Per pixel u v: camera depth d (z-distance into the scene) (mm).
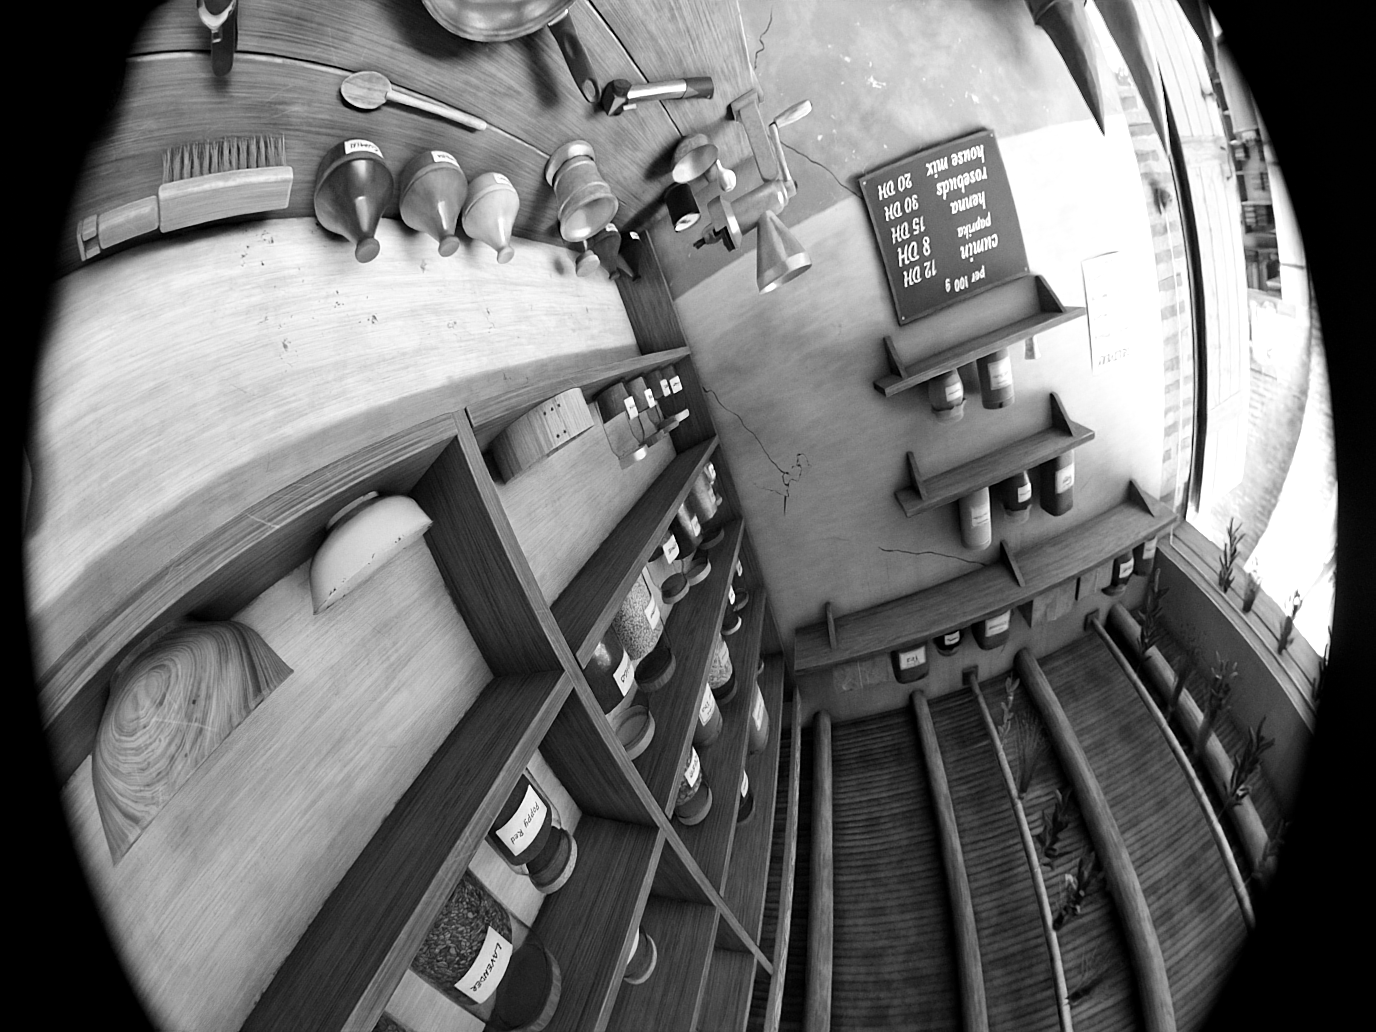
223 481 165
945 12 459
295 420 244
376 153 242
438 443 275
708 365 1072
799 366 984
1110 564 625
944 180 651
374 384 341
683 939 456
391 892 168
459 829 211
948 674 1132
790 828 914
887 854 857
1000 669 1044
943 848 727
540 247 718
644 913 519
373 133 241
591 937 318
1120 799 427
